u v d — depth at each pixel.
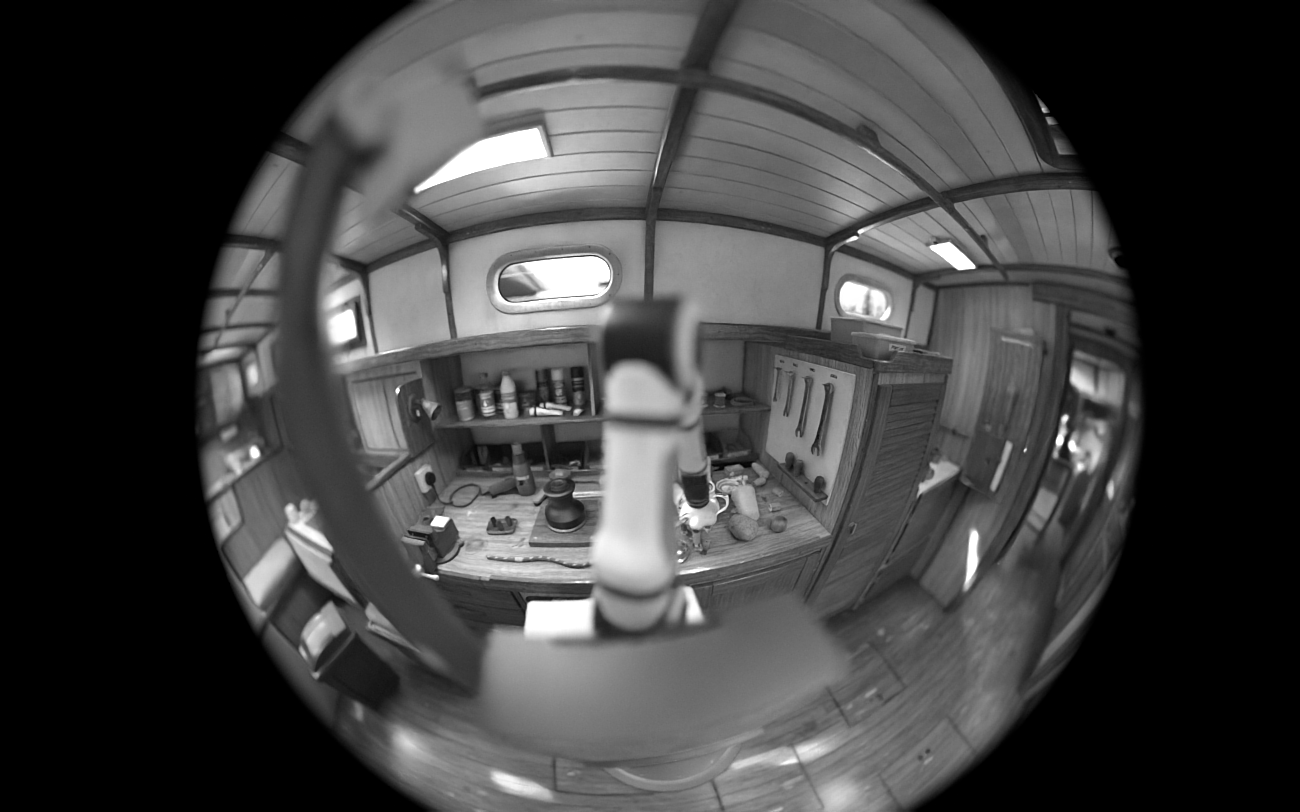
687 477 0.589
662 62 0.184
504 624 0.587
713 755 0.352
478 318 0.755
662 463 0.253
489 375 1.137
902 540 0.892
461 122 0.073
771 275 0.880
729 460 1.211
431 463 0.821
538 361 1.171
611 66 0.166
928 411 0.666
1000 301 0.603
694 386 0.357
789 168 0.460
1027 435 0.477
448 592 0.521
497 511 0.817
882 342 0.597
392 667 0.393
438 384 0.897
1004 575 0.646
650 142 0.404
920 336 1.139
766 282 0.888
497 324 0.781
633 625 0.247
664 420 0.248
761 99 0.220
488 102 0.188
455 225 0.569
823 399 0.770
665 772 0.289
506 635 0.134
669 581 0.257
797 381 0.905
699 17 0.089
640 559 0.237
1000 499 0.580
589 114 0.295
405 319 0.672
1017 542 0.794
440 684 0.483
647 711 0.094
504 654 0.117
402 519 0.579
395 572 0.085
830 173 0.437
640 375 0.242
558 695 0.097
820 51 0.108
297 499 0.554
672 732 0.079
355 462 0.077
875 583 0.978
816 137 0.323
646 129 0.359
